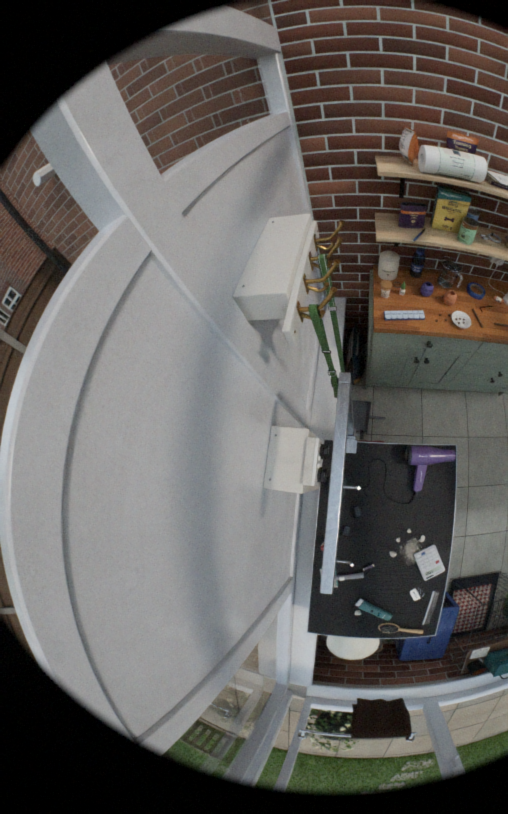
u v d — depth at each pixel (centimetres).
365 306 162.4
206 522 38.5
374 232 104.6
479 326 105.8
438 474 94.0
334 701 61.0
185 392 34.6
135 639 13.0
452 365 138.2
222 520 44.4
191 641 23.7
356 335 162.1
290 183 67.7
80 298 13.4
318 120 51.1
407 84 31.8
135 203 15.8
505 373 137.7
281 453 71.7
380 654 104.5
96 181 9.8
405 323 109.4
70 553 10.5
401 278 120.1
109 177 10.5
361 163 69.1
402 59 21.6
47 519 8.7
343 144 61.2
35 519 7.3
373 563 83.4
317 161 69.4
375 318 111.7
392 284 118.8
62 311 11.5
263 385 66.4
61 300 11.2
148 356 25.9
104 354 18.6
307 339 118.9
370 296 121.8
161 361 28.6
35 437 9.3
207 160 24.7
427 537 84.9
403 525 88.0
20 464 7.2
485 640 95.4
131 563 18.8
